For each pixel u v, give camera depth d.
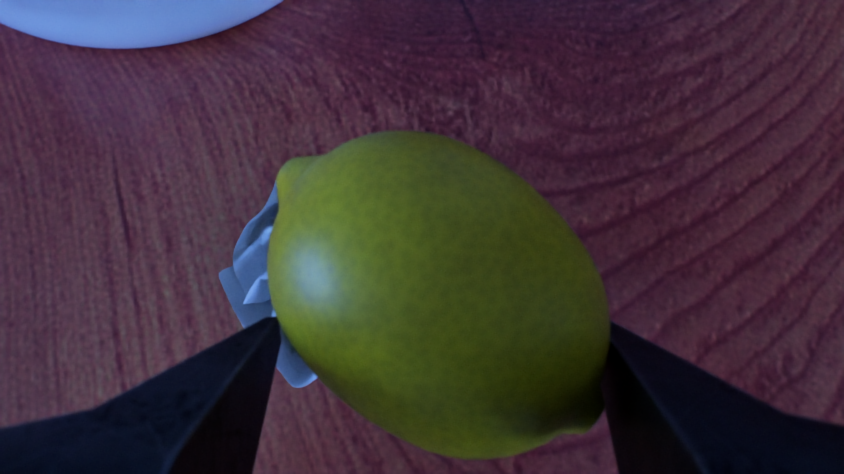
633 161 0.239
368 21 0.254
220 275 0.216
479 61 0.250
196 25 0.236
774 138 0.243
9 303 0.220
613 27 0.255
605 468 0.209
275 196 0.209
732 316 0.224
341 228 0.103
